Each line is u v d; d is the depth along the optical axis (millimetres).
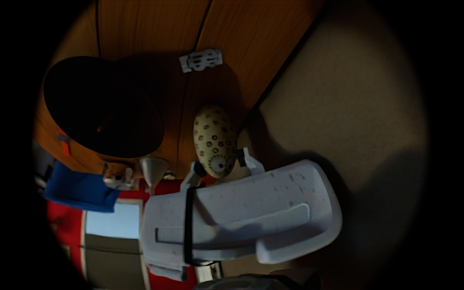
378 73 51
